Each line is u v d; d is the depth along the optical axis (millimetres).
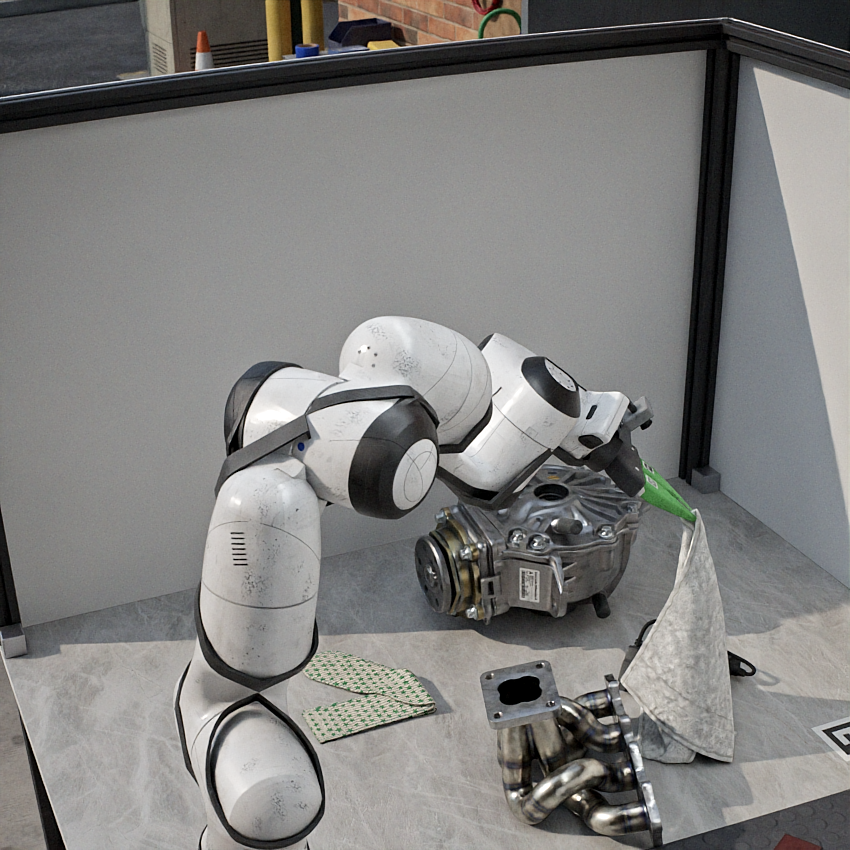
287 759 1367
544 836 1848
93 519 2268
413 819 1885
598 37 2166
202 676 1406
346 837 1858
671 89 2302
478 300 2351
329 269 2224
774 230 2306
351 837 1858
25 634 2292
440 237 2271
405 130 2163
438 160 2207
